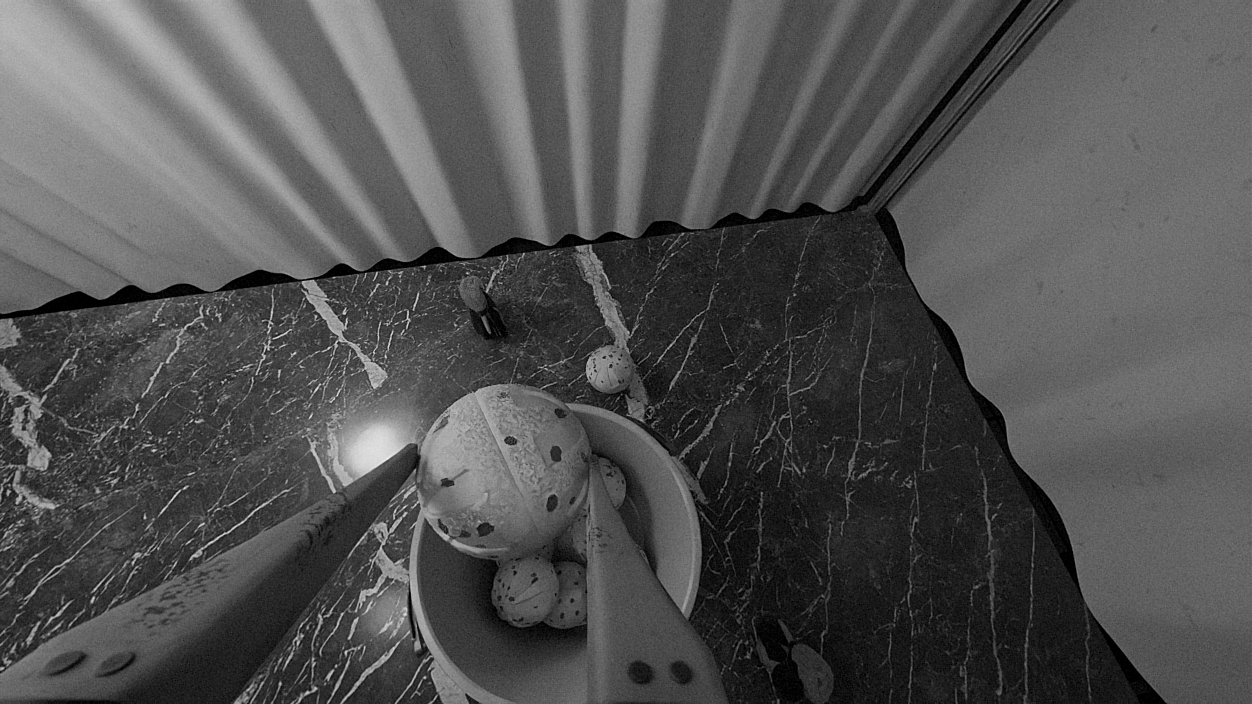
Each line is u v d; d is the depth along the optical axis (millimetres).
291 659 559
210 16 433
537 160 660
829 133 737
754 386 750
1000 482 707
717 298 818
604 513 142
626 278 824
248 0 422
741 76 598
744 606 613
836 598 624
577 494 189
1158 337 536
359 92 540
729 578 627
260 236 677
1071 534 674
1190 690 560
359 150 599
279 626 104
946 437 733
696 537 418
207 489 634
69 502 617
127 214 607
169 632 81
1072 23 576
